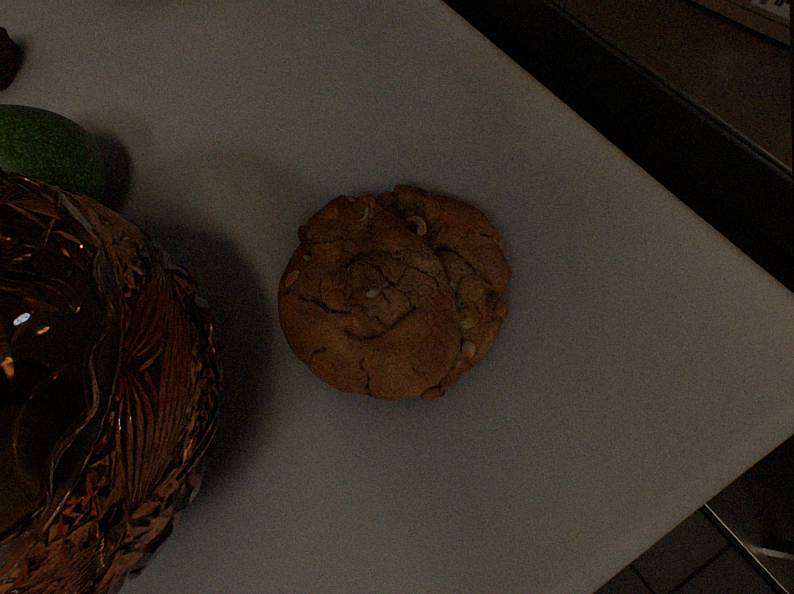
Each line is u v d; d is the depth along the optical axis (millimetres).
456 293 219
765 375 207
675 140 287
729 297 221
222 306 250
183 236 269
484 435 211
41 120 237
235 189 277
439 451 211
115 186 289
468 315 216
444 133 274
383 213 233
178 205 278
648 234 237
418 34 305
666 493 195
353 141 280
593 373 216
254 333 243
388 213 234
